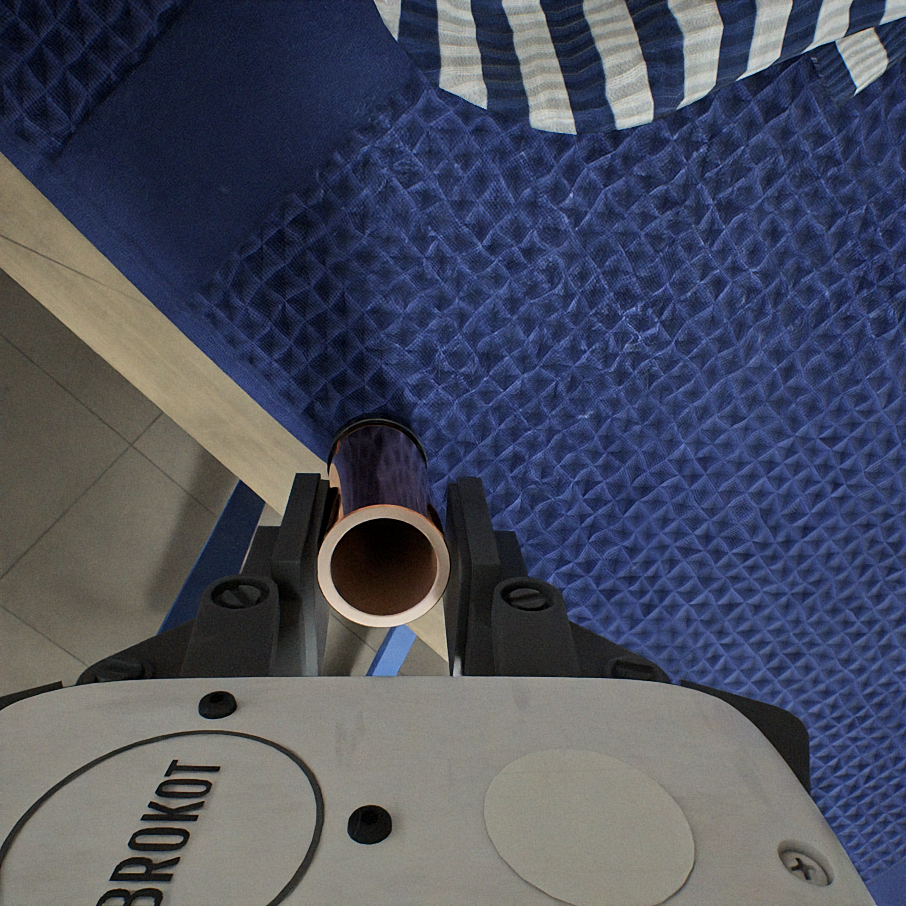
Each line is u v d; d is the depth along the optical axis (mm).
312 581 128
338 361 198
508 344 202
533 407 210
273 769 76
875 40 179
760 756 85
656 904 64
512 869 66
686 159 190
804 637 253
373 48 172
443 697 90
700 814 75
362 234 187
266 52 170
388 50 173
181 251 183
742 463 225
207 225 181
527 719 86
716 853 71
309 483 151
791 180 196
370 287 192
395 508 132
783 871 70
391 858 66
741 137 190
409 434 196
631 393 212
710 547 235
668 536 231
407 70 175
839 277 207
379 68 174
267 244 185
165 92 170
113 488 1056
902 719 274
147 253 182
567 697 92
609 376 209
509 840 69
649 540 231
